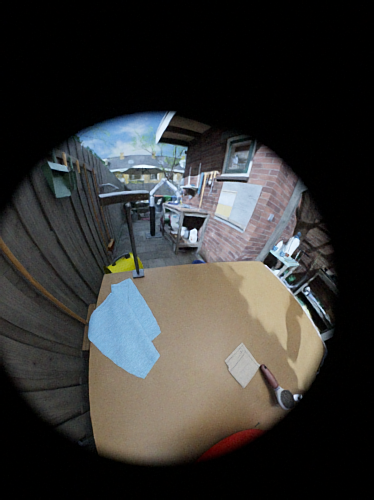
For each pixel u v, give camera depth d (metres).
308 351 0.195
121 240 2.430
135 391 0.205
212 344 0.293
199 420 0.149
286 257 0.942
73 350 0.510
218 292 0.440
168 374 0.239
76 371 0.434
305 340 0.234
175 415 0.164
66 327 0.480
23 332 0.216
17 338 0.180
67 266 0.570
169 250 2.075
